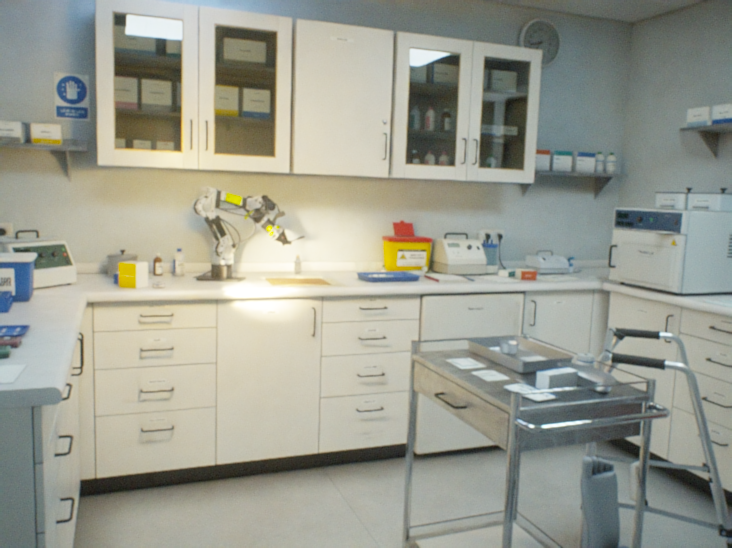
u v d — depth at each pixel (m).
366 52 3.216
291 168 3.206
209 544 2.464
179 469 2.950
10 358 1.619
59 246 2.787
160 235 3.284
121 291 2.681
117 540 2.470
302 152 3.167
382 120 3.290
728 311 2.792
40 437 1.413
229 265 3.085
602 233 4.247
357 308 3.080
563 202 4.110
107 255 3.064
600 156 4.008
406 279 3.256
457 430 3.340
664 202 3.423
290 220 3.509
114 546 2.428
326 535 2.557
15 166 3.020
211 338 2.856
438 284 3.209
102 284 2.848
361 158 3.277
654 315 3.229
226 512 2.711
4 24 2.934
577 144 4.092
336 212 3.594
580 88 4.047
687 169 3.743
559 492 2.999
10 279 2.335
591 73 4.061
